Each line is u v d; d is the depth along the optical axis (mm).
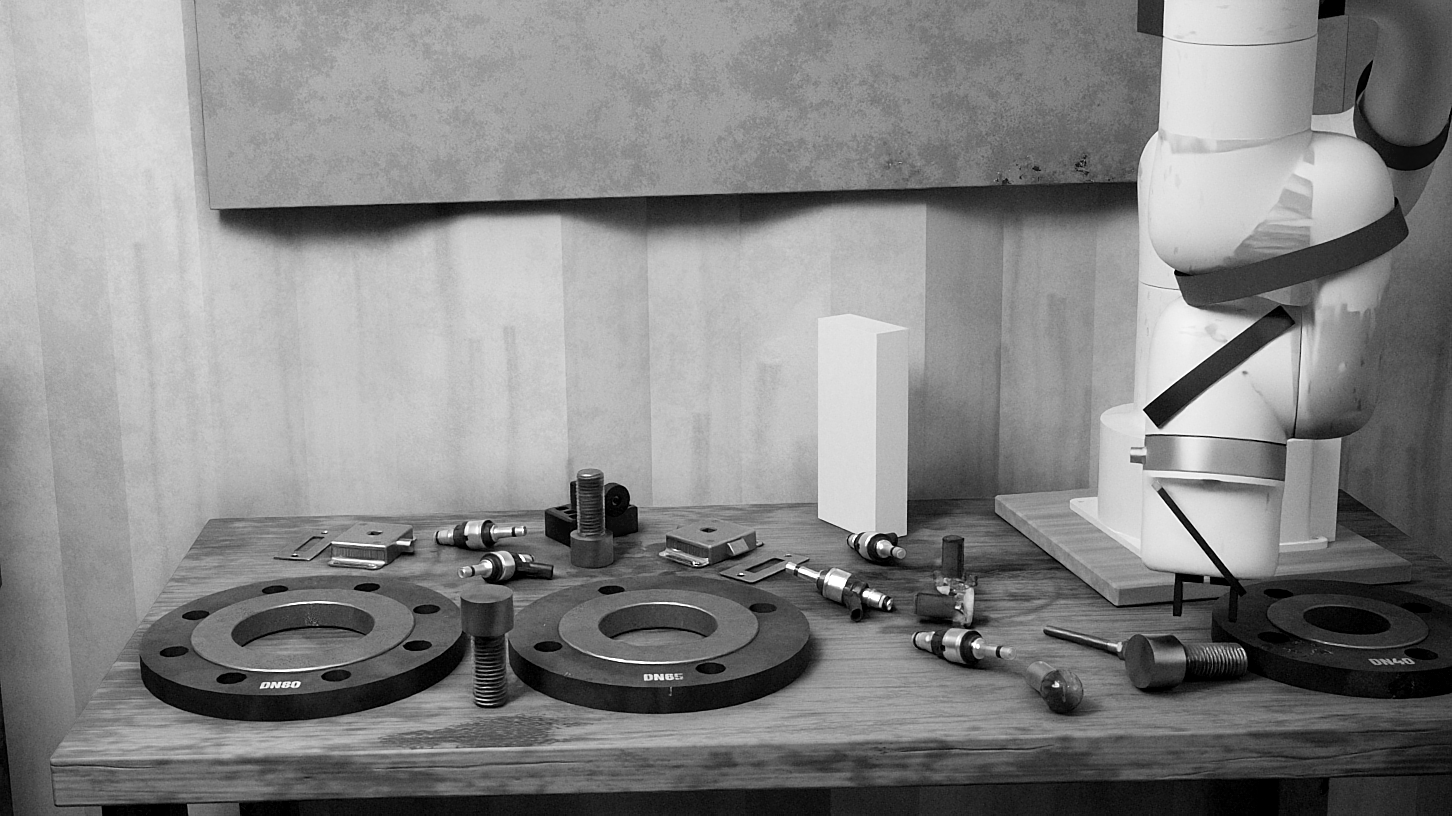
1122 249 1378
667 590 1150
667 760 972
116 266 1366
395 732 993
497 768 974
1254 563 1004
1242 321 1004
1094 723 976
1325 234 956
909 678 1044
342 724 1006
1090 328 1400
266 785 978
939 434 1393
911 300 1364
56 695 1476
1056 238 1386
